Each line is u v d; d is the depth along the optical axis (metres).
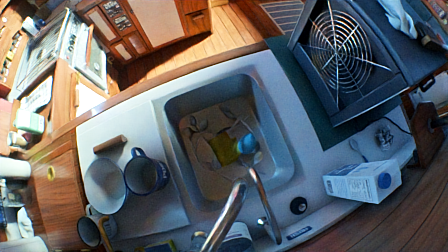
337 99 0.371
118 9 0.953
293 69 0.488
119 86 1.568
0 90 0.431
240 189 0.198
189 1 1.159
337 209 0.336
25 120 0.418
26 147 0.518
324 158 0.428
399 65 0.167
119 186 0.411
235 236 0.293
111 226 0.362
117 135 0.449
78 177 0.442
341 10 0.254
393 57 0.173
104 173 0.411
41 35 0.733
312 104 0.460
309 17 0.335
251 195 0.442
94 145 0.446
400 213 0.178
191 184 0.496
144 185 0.403
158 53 1.661
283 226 0.393
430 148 0.220
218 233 0.174
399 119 0.438
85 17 0.850
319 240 0.273
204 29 1.546
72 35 0.730
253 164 0.586
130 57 1.507
